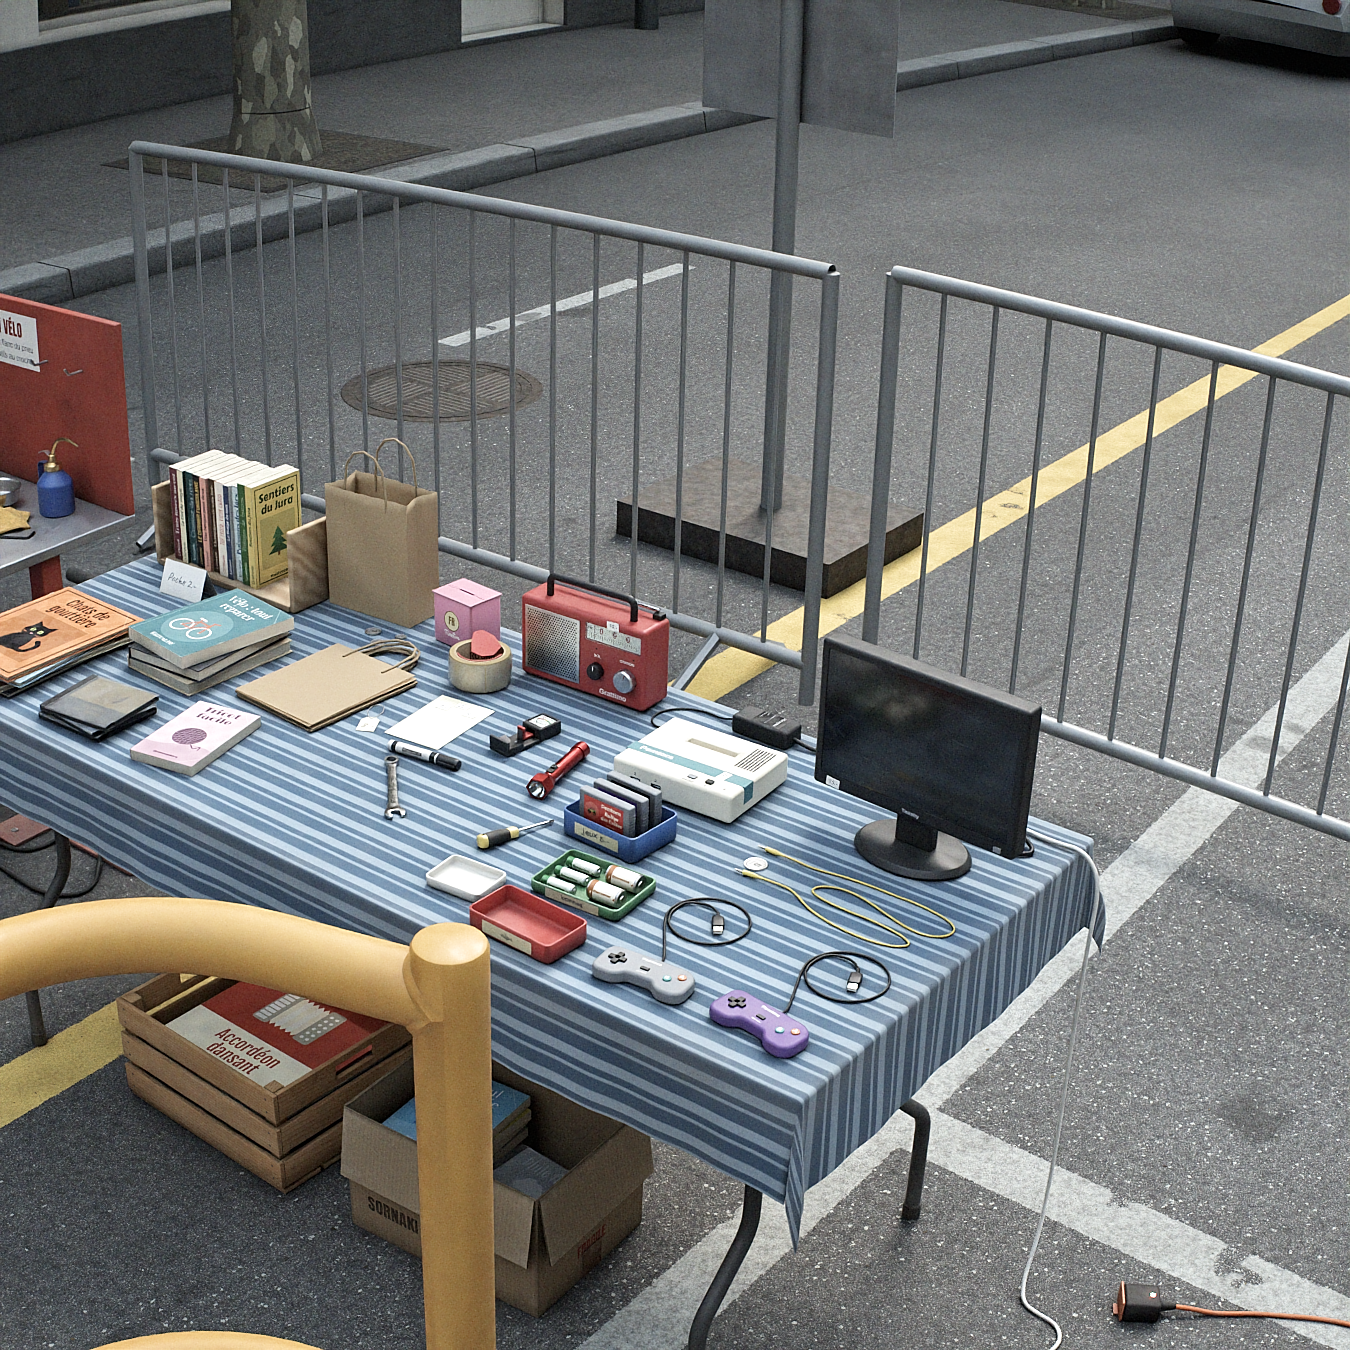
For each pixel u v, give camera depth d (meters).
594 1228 3.096
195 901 2.118
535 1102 3.262
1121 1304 3.007
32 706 3.170
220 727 3.077
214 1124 3.325
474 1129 2.088
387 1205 3.137
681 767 2.922
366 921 2.711
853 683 2.759
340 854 2.793
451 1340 2.230
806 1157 2.388
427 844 2.819
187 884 2.942
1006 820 2.665
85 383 4.130
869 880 2.752
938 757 2.705
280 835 2.835
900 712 2.722
